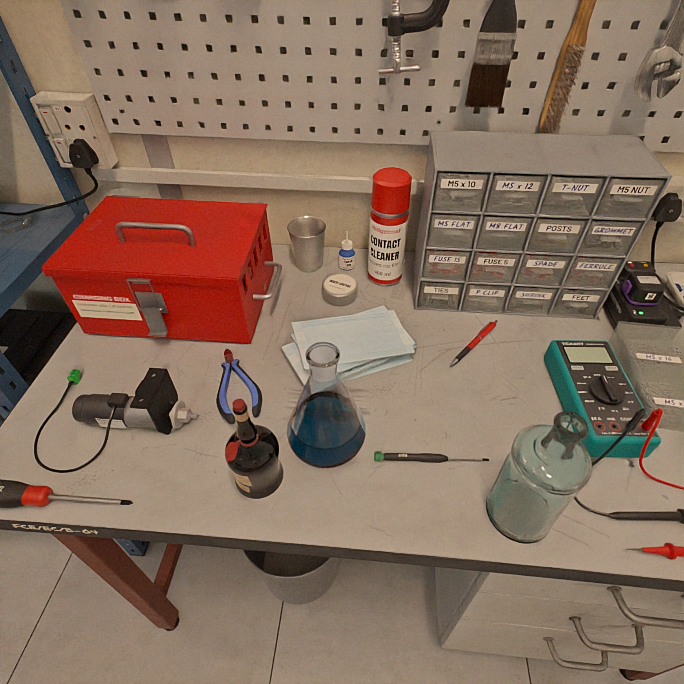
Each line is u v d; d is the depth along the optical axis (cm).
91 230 73.0
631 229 67.0
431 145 69.4
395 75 70.8
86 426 64.3
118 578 85.8
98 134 79.9
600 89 69.8
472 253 72.1
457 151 66.6
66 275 66.9
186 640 113.0
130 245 70.1
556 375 68.0
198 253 68.7
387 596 119.7
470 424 64.5
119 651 111.6
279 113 76.2
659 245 89.7
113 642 112.9
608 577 51.5
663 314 73.0
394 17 61.8
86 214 92.2
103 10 68.2
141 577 94.0
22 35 73.3
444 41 67.1
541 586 65.8
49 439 62.9
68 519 55.2
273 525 54.6
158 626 111.3
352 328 72.8
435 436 63.1
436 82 71.0
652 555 52.3
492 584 67.1
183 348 74.8
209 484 58.2
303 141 81.1
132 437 63.0
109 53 72.2
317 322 73.0
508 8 60.2
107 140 82.5
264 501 56.6
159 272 65.5
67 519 55.2
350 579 122.5
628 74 68.2
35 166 89.2
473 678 107.8
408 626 115.0
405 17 62.2
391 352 70.4
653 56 62.5
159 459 60.7
